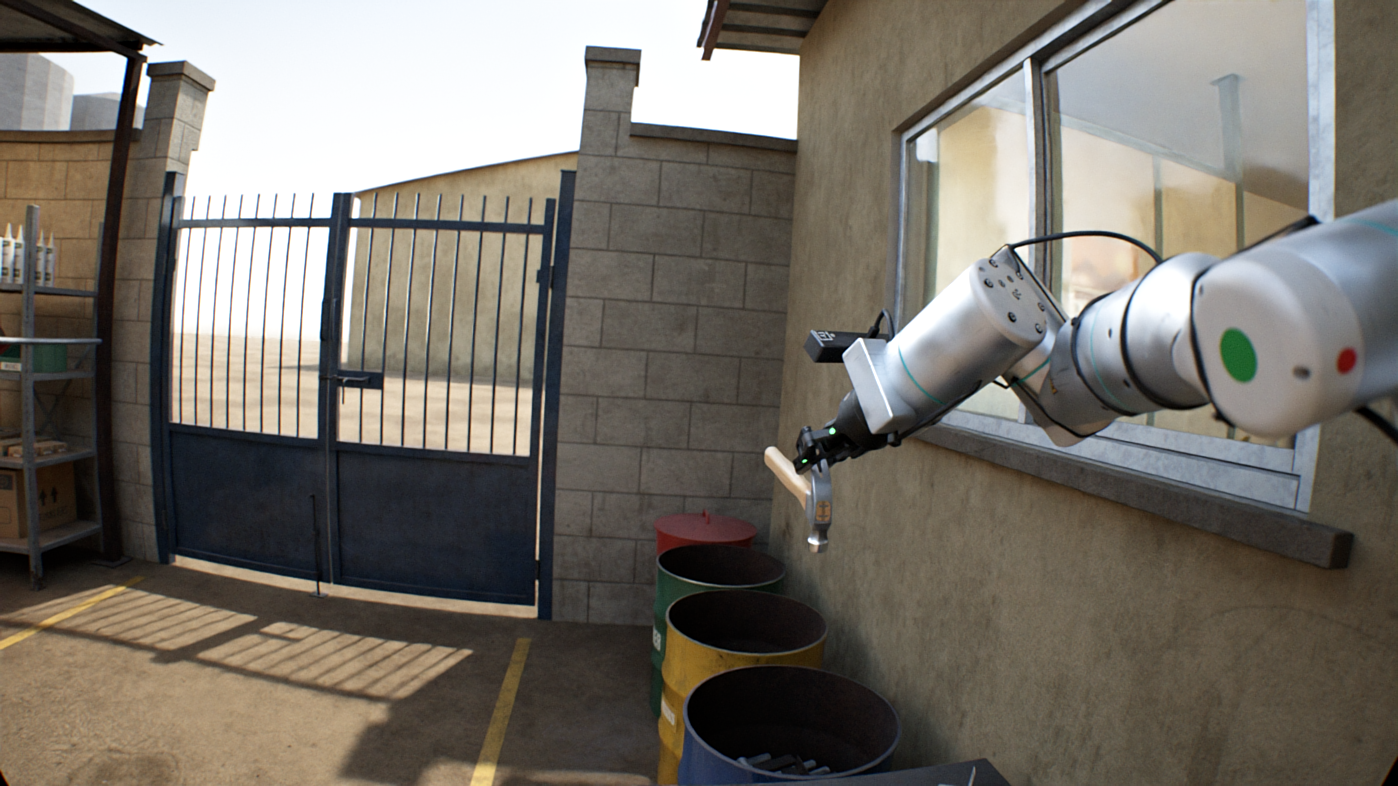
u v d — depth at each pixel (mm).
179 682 1693
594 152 2734
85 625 1864
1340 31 463
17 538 2087
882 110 1809
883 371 639
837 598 1962
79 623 1867
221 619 2222
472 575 2816
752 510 2895
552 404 2786
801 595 2343
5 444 2049
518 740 1854
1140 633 720
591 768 1752
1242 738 524
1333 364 212
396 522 2766
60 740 1290
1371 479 436
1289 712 480
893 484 1632
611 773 1737
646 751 1874
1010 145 1795
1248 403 260
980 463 1219
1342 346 210
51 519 2266
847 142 2127
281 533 2705
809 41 2643
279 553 2708
